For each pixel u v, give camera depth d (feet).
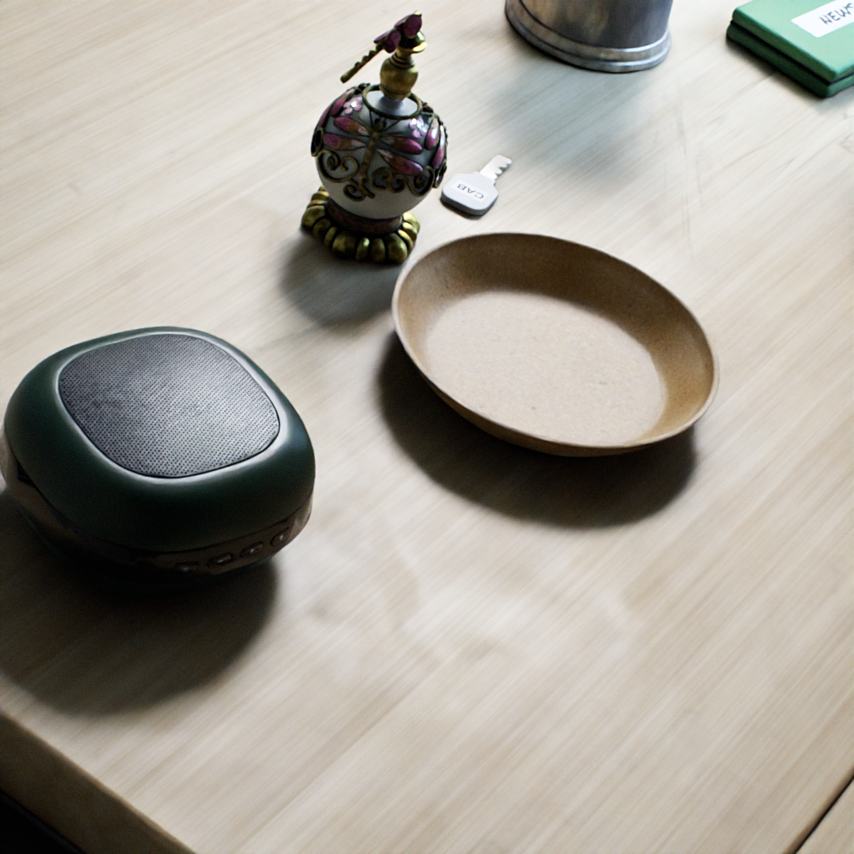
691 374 3.245
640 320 3.341
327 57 3.762
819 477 3.207
